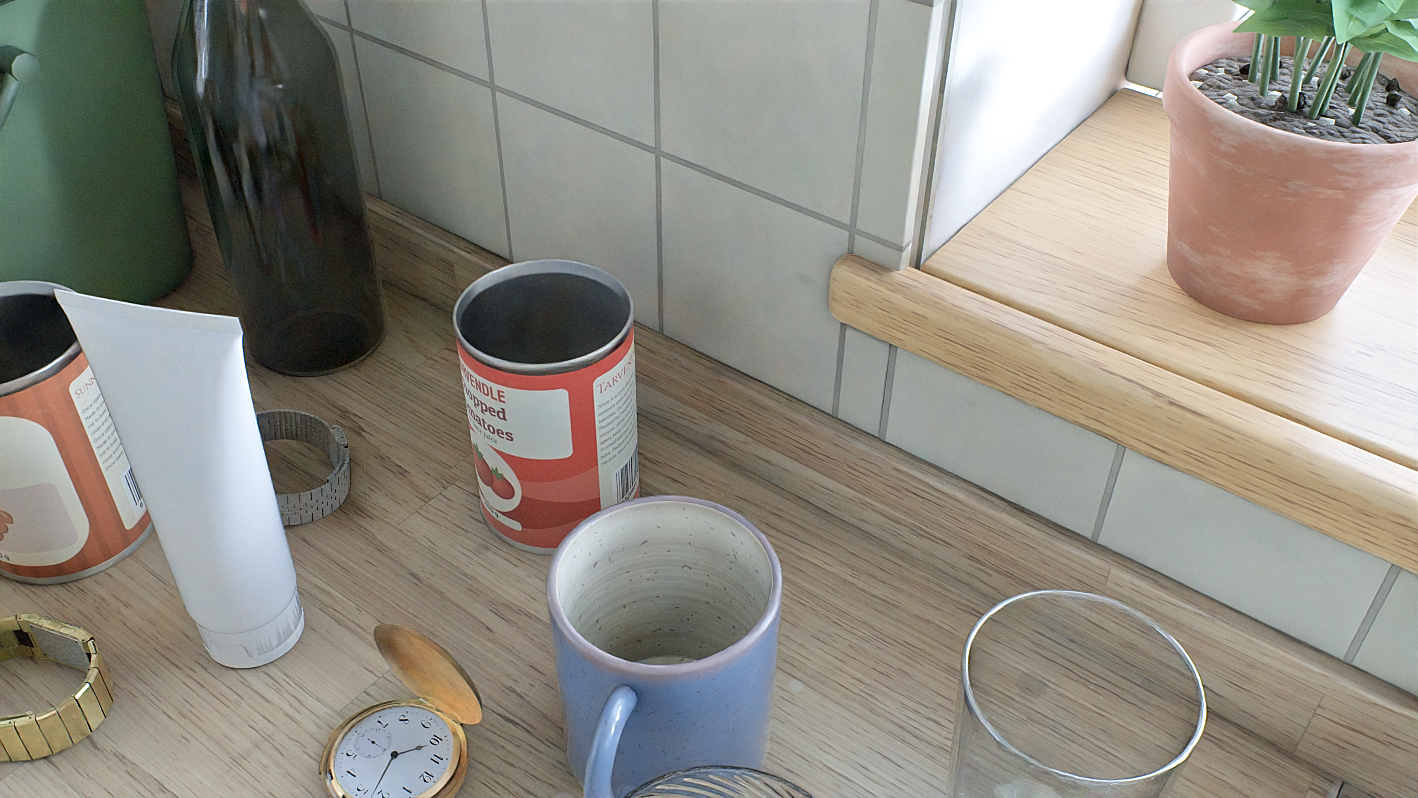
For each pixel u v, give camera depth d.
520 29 0.571
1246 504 0.464
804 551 0.583
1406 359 0.469
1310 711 0.485
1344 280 0.470
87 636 0.511
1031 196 0.553
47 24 0.596
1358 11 0.406
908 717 0.515
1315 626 0.474
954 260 0.515
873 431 0.565
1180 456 0.456
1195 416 0.447
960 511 0.546
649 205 0.579
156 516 0.483
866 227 0.507
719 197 0.549
